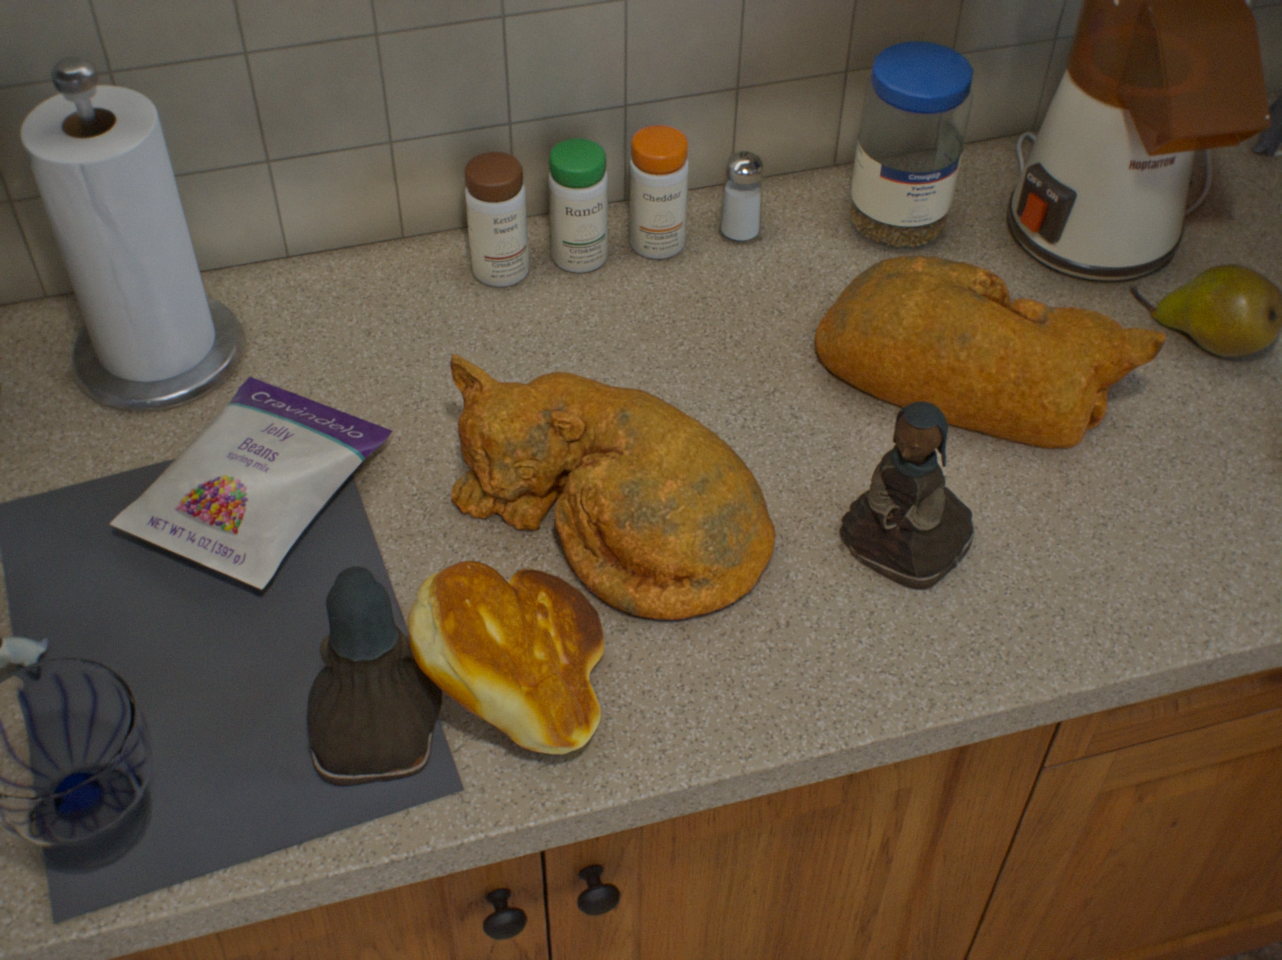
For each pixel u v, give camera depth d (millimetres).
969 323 1209
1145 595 1156
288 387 1296
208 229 1363
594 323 1354
